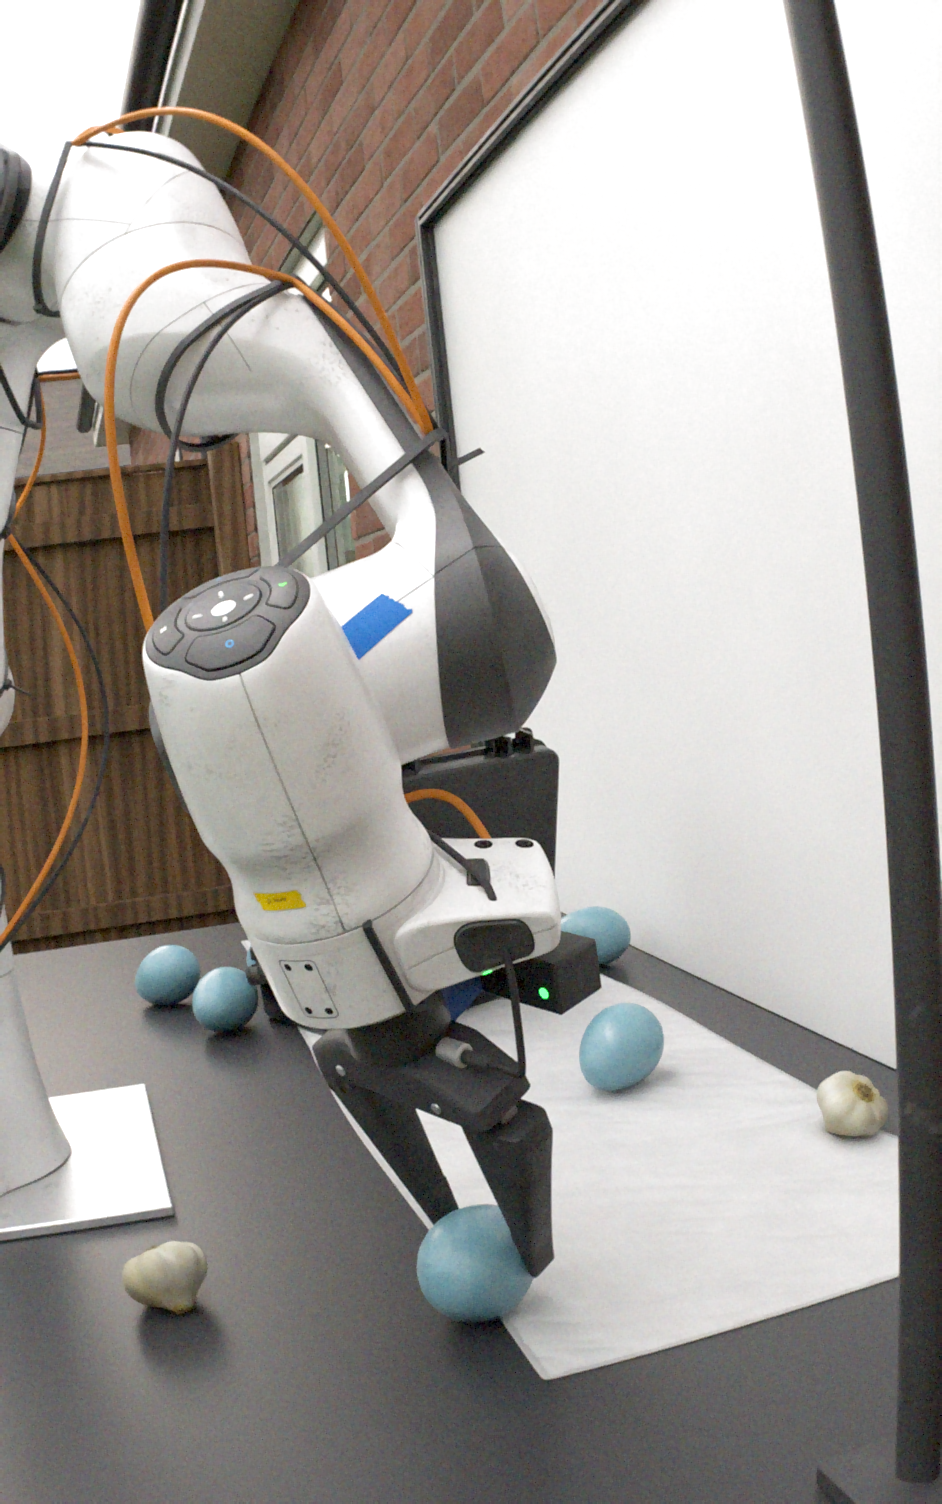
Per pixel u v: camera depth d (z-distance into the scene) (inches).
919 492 33.57
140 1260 27.26
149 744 168.07
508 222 58.93
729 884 47.27
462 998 24.91
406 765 45.02
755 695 43.71
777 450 40.09
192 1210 33.34
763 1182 31.65
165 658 20.27
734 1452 20.71
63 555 163.13
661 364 46.66
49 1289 28.98
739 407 41.88
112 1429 22.88
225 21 110.85
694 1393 22.78
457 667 23.58
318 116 106.26
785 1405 21.93
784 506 40.22
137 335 25.94
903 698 17.04
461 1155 35.67
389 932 21.79
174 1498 20.59
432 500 24.89
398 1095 24.30
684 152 42.32
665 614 49.41
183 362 26.14
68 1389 24.39
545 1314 26.42
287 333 26.09
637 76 44.48
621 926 53.40
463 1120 23.20
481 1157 24.13
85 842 166.19
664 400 46.89
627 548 51.83
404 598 23.64
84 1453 22.03
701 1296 26.39
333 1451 21.96
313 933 21.48
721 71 39.00
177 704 20.12
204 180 28.18
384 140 89.02
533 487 60.72
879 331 16.56
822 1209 29.67
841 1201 29.93
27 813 163.81
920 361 32.52
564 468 56.84
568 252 52.97
